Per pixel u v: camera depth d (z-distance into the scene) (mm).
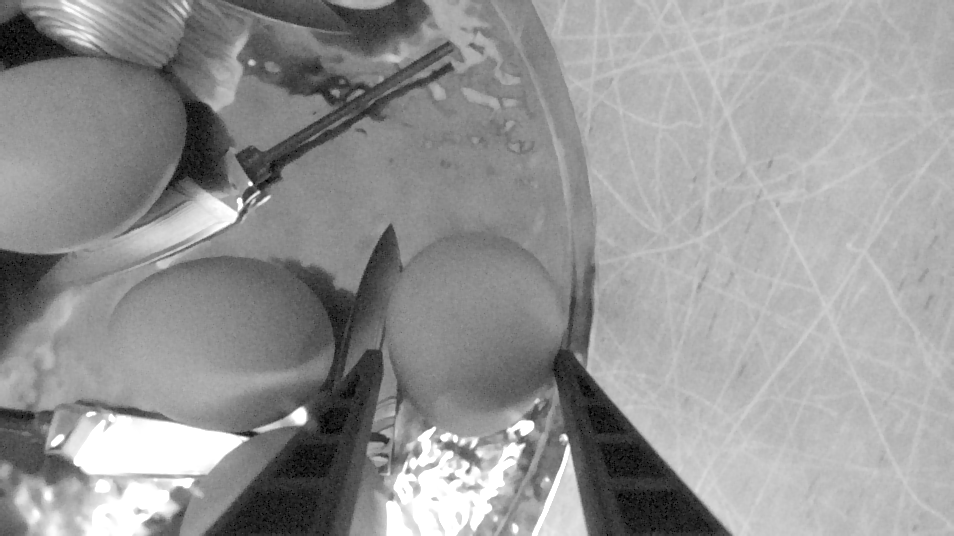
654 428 238
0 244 190
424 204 235
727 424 238
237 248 234
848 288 240
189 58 236
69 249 201
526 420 234
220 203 229
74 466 231
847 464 238
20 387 232
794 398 239
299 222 235
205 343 175
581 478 144
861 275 240
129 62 204
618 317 239
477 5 238
